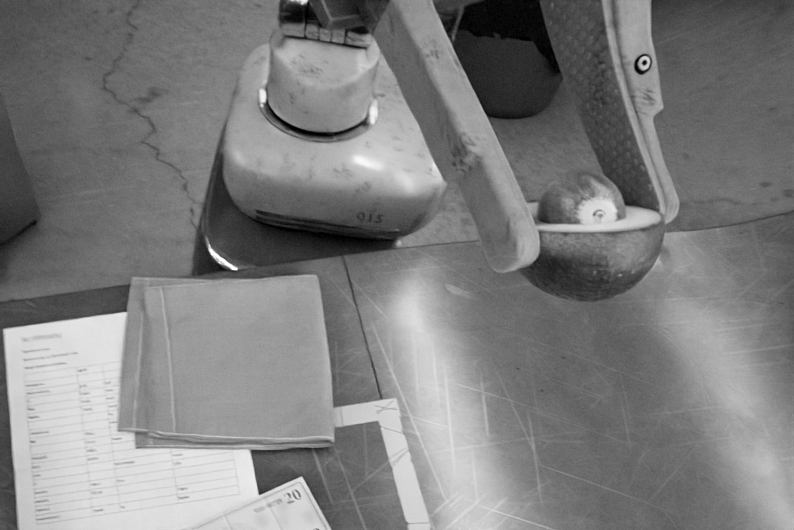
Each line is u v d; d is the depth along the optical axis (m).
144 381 0.613
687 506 0.573
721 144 2.008
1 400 0.617
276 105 0.910
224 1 2.257
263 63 0.977
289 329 0.622
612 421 0.600
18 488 0.588
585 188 0.242
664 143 2.020
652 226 0.227
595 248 0.234
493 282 0.648
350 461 0.592
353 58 0.821
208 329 0.625
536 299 0.642
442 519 0.573
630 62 0.249
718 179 1.966
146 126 2.040
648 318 0.635
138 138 2.024
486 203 0.252
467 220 1.906
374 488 0.583
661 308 0.639
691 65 2.112
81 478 0.590
